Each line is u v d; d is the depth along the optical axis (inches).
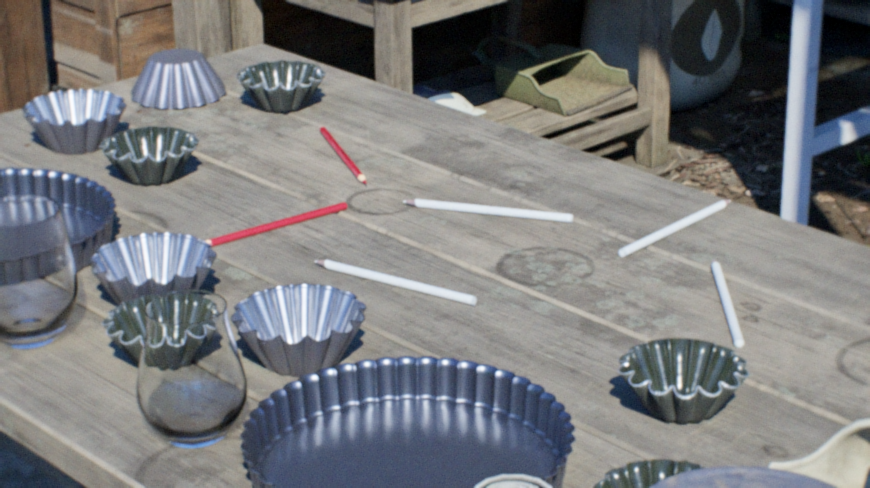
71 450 58.44
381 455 57.22
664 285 68.37
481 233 73.01
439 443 57.84
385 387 60.52
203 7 147.74
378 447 57.67
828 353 63.22
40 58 154.18
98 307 67.36
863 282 68.34
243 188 77.68
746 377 58.48
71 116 83.77
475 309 66.76
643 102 162.66
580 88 164.12
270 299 64.03
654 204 75.42
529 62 162.61
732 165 164.09
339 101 87.46
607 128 158.97
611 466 56.58
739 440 57.93
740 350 63.52
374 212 75.11
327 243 72.34
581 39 177.66
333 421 59.22
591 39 175.77
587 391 61.00
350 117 85.42
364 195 76.78
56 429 59.21
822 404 59.96
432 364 60.29
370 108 86.50
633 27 172.43
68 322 66.28
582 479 55.91
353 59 165.71
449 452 57.32
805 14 141.09
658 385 60.47
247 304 63.36
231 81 90.37
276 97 85.03
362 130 83.83
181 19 149.18
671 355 60.64
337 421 59.21
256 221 74.45
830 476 53.88
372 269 70.05
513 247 71.72
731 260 70.30
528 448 57.47
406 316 66.33
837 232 150.72
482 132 83.36
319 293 64.29
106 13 146.62
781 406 59.88
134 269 68.43
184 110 86.66
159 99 86.64
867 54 192.53
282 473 56.33
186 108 86.91
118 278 67.95
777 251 70.99
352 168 78.94
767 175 161.92
